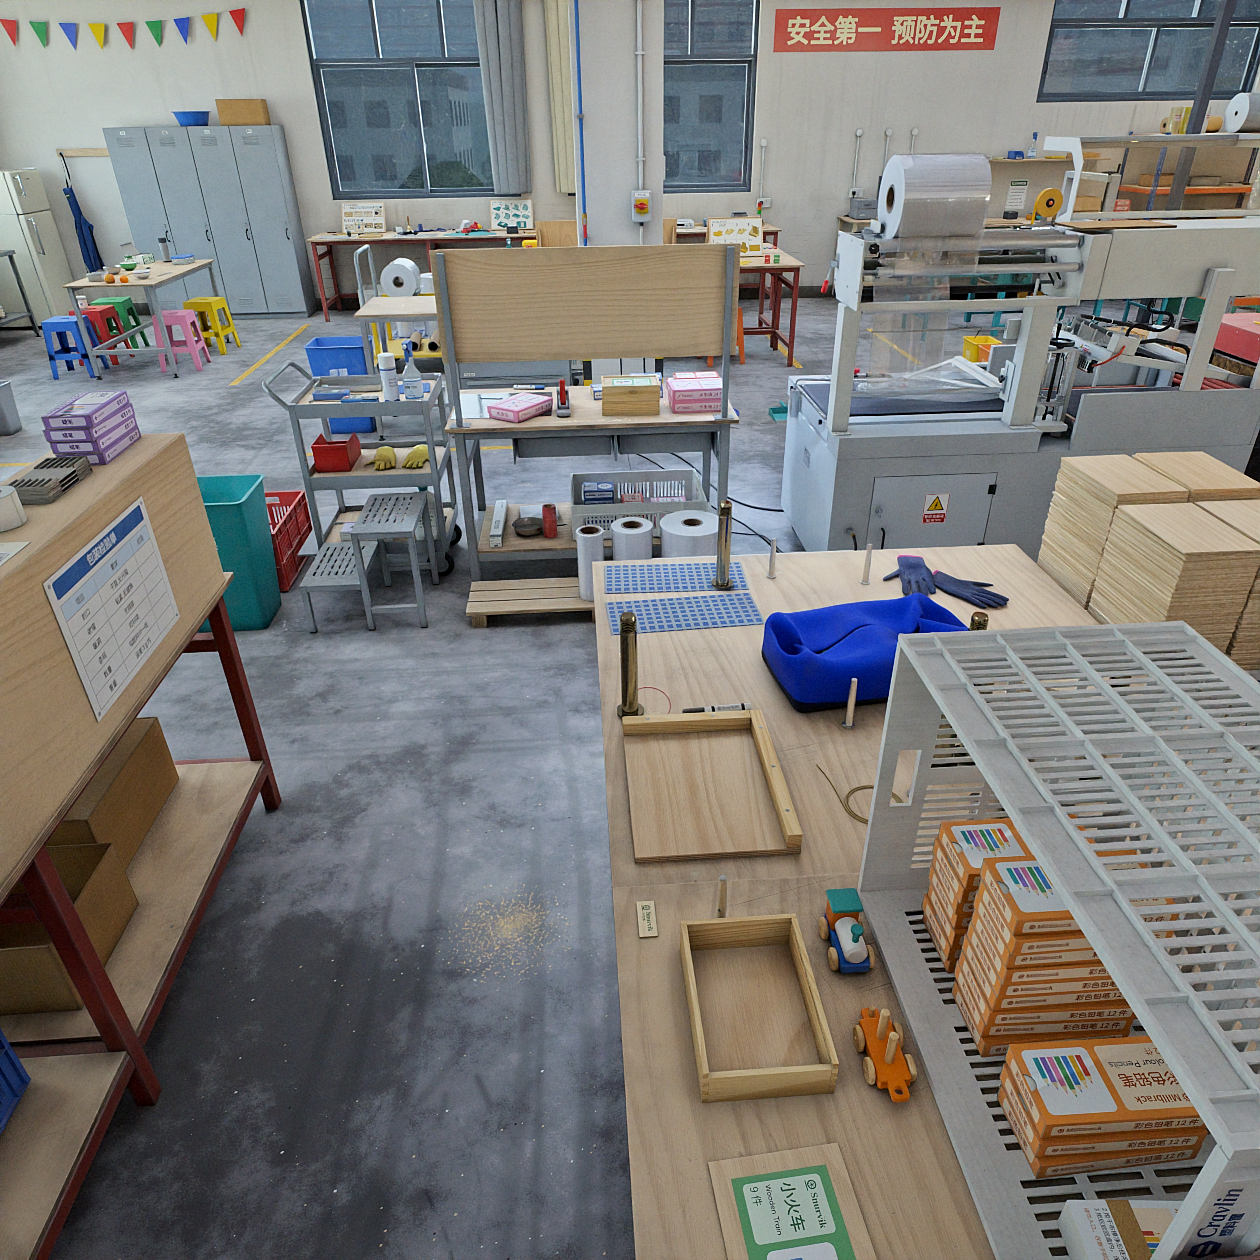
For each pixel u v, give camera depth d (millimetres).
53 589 1573
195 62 8638
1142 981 705
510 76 8717
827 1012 1220
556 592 3761
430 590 3962
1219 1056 648
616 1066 1963
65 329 7186
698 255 3312
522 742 2987
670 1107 1106
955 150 9503
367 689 3278
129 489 1859
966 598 2233
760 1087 1101
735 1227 983
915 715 1220
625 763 1696
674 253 3302
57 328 7175
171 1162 1794
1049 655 1130
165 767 2463
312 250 8938
